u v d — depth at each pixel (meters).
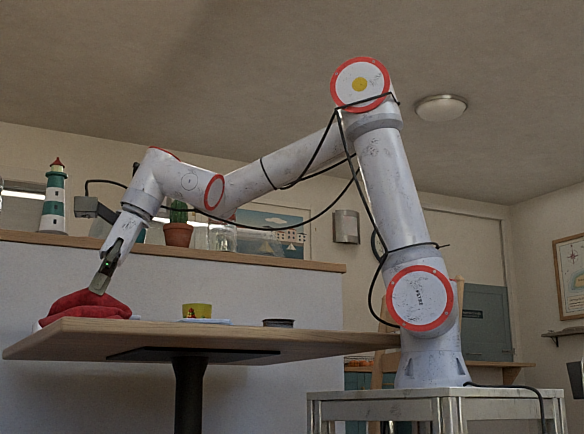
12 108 4.572
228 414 2.054
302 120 4.803
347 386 4.956
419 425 1.589
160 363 1.931
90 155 5.015
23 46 3.801
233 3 3.419
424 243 1.292
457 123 4.877
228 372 2.083
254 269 2.200
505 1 3.423
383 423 5.238
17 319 1.844
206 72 4.111
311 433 1.390
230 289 2.147
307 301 2.263
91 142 5.041
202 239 5.258
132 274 2.015
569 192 6.258
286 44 3.805
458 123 4.877
